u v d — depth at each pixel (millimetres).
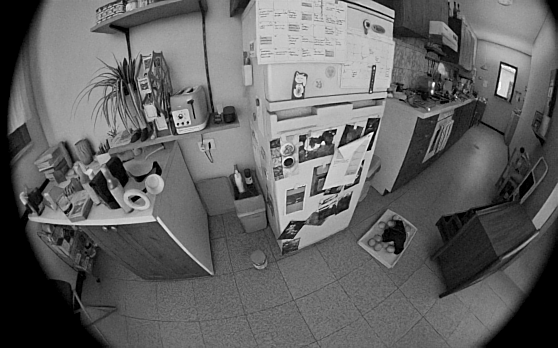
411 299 557
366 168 864
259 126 704
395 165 1278
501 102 2458
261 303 667
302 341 446
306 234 929
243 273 845
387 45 569
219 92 966
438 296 489
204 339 373
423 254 831
